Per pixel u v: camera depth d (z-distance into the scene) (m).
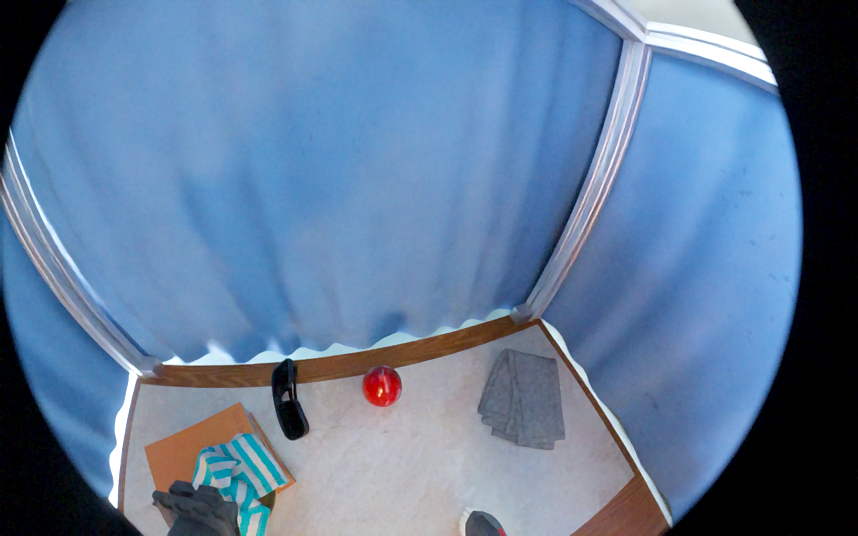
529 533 0.191
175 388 0.332
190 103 0.189
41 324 0.125
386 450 0.327
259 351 0.446
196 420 0.298
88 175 0.168
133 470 0.166
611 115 0.310
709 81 0.157
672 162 0.255
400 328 0.523
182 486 0.111
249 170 0.247
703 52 0.131
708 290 0.199
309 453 0.306
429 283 0.426
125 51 0.126
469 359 0.483
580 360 0.455
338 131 0.255
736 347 0.140
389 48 0.217
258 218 0.284
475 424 0.368
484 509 0.239
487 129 0.301
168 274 0.273
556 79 0.282
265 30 0.179
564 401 0.389
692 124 0.206
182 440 0.226
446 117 0.278
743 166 0.139
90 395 0.186
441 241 0.381
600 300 0.420
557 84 0.291
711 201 0.199
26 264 0.113
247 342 0.415
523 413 0.356
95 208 0.193
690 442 0.158
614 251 0.390
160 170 0.213
